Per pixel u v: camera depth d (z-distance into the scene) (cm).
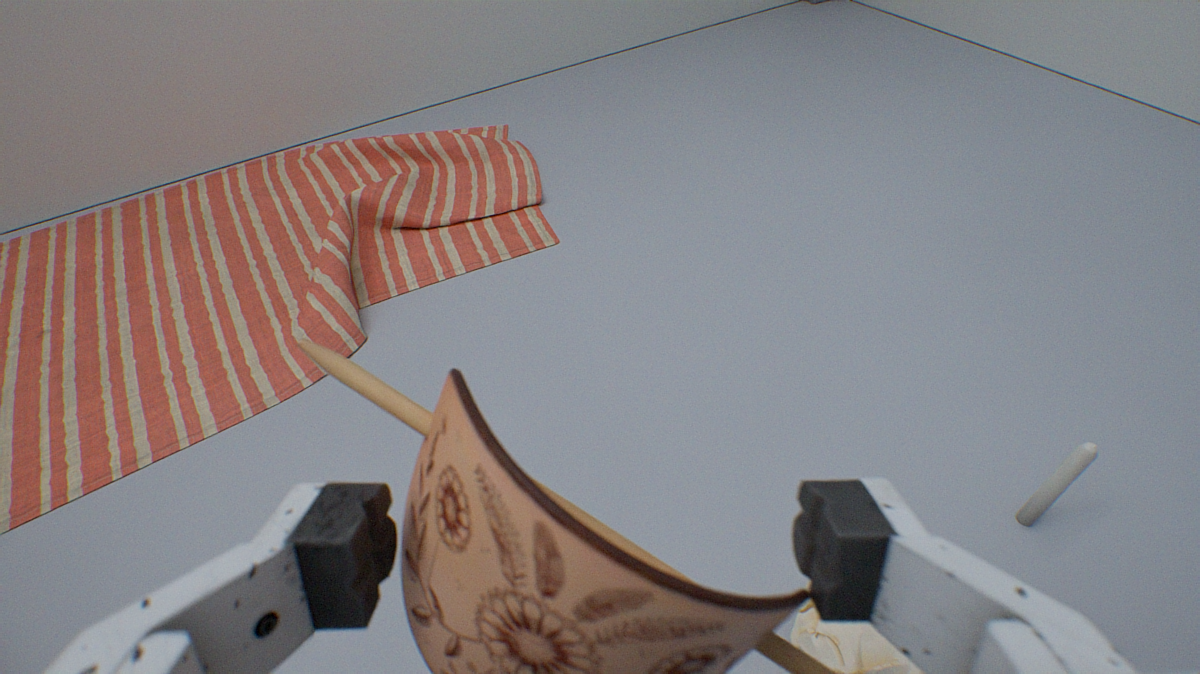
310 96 69.9
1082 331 44.9
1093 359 43.0
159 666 6.7
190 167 68.0
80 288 55.2
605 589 7.6
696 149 66.4
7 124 57.7
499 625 8.7
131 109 62.0
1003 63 77.4
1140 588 32.0
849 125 68.3
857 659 26.1
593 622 8.0
